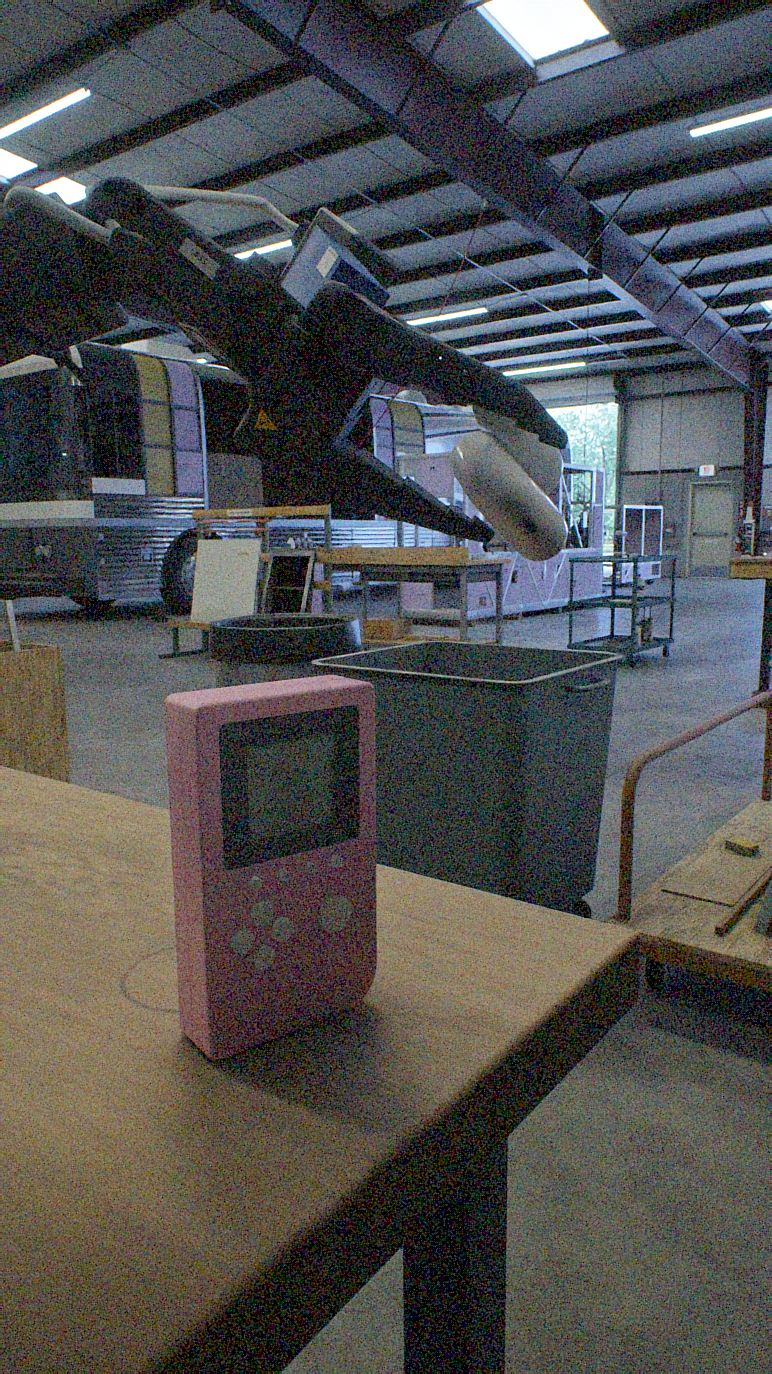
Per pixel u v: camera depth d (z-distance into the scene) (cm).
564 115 1066.5
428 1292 45.8
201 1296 23.4
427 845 218.4
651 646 741.3
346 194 1306.5
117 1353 21.8
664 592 1626.6
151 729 510.8
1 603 1529.2
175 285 30.1
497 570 726.4
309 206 1351.2
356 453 34.2
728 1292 128.6
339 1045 34.9
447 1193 31.7
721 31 902.4
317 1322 26.3
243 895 33.4
